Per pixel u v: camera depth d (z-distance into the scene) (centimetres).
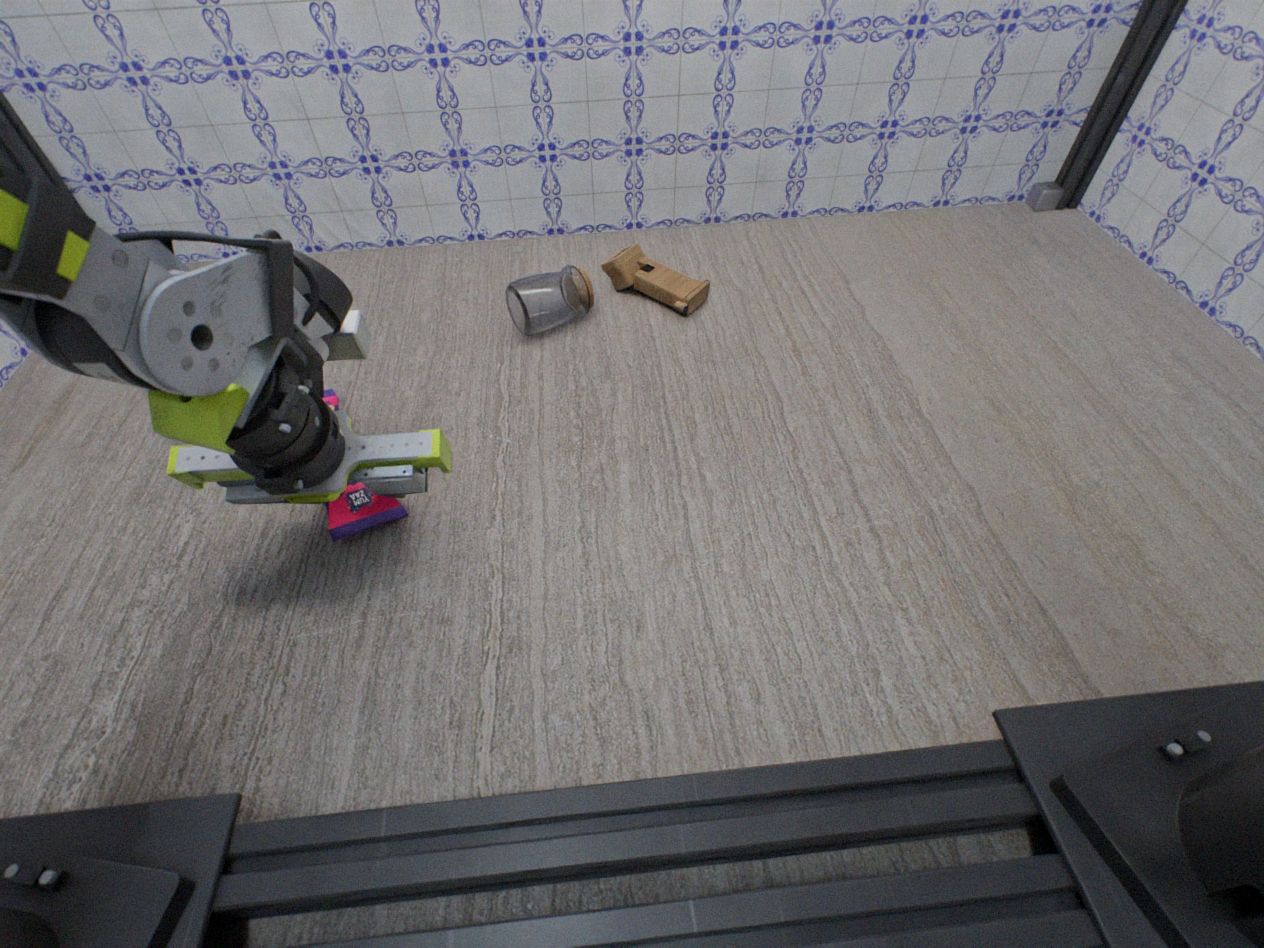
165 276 27.2
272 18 62.9
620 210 81.2
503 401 62.1
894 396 61.1
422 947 30.5
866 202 83.6
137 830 33.6
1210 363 63.1
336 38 64.6
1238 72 62.8
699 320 70.0
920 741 40.1
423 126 71.6
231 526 52.8
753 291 73.5
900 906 31.1
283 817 38.1
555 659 44.3
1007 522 51.0
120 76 65.3
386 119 70.7
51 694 43.6
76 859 31.5
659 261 78.3
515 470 56.1
